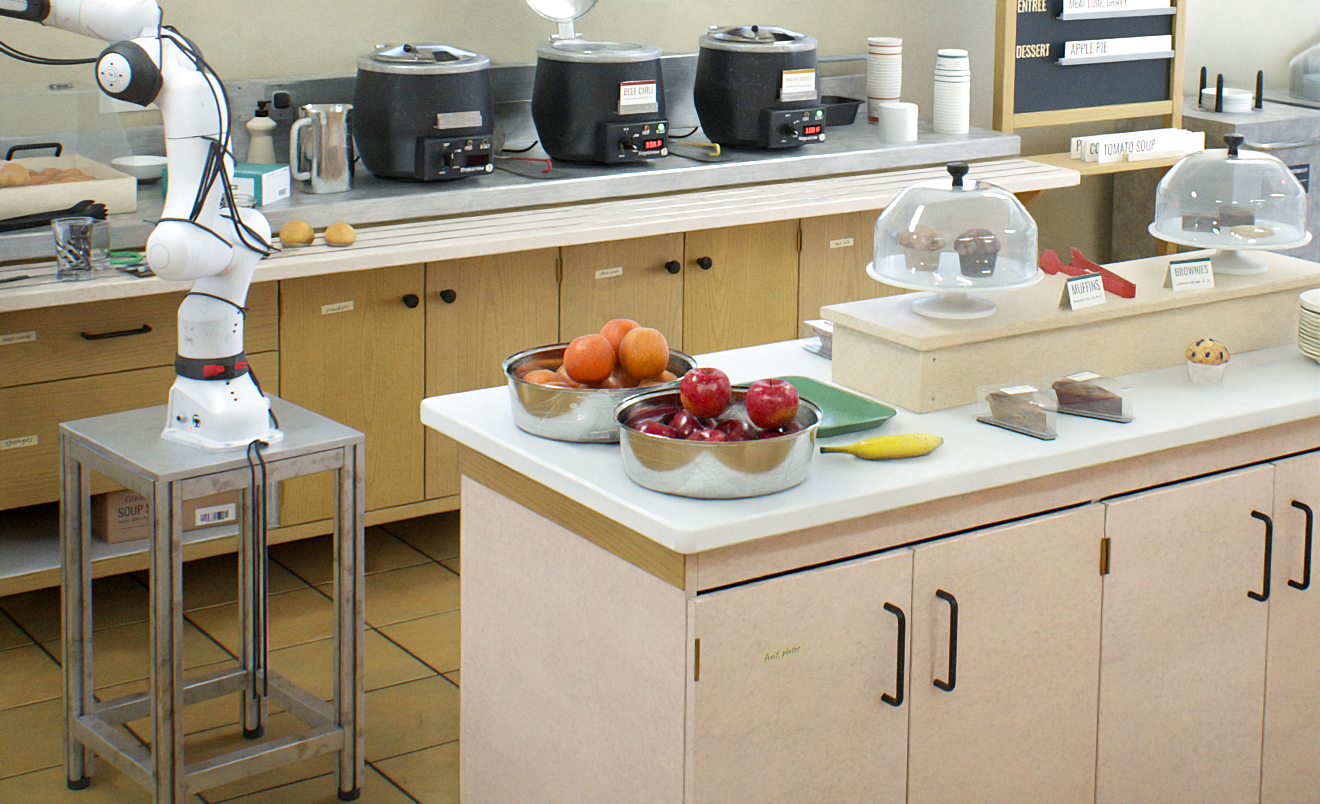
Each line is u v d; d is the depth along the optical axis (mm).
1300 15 7722
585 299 5443
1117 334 3658
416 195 5123
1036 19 6422
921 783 3208
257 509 4325
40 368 4667
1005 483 3192
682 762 2977
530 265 5342
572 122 5513
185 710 4488
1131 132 6596
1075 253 3890
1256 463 4096
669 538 2891
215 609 5035
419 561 5372
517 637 3317
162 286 4512
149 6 4025
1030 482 3303
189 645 4823
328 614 5019
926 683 3195
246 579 4325
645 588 3029
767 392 3076
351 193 5121
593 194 5402
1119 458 3324
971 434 3320
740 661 2992
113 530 4890
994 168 6035
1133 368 3688
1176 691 3510
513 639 3327
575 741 3197
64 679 4118
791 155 5786
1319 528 3677
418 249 4846
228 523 5034
